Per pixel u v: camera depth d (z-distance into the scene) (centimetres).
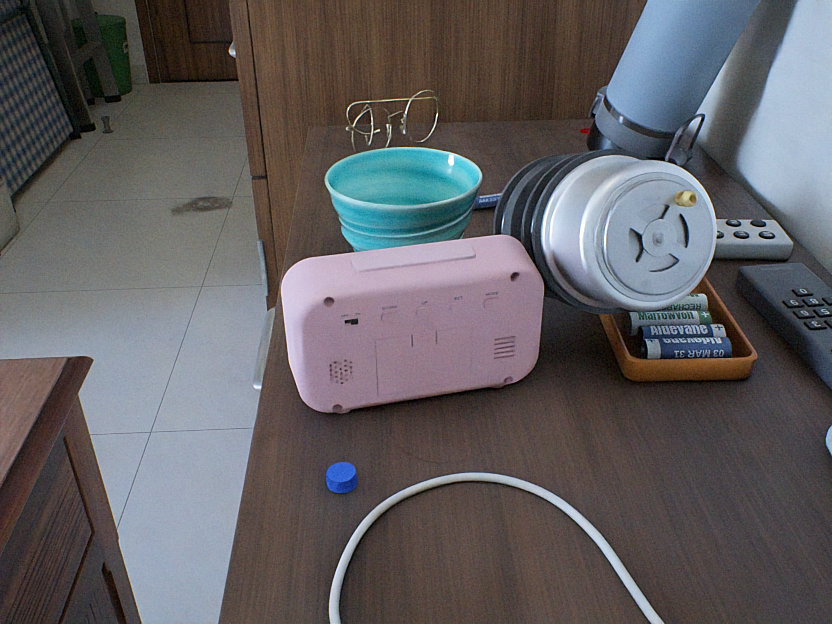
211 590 129.6
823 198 59.7
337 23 83.5
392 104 88.3
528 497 38.0
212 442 160.5
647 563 34.6
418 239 51.8
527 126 83.9
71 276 219.7
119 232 243.1
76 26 343.9
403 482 39.0
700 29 63.1
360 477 39.3
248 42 84.1
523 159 75.8
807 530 36.1
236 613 32.6
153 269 222.8
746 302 53.2
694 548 35.3
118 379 178.9
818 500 37.7
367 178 58.2
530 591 33.4
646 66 66.7
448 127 83.8
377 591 33.5
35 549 47.7
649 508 37.4
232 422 165.8
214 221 249.2
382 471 39.6
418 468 39.8
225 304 206.3
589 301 44.0
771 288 51.4
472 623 32.1
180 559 135.1
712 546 35.4
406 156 58.6
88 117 318.1
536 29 85.0
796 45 62.8
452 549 35.4
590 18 84.7
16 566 45.1
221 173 283.1
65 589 51.9
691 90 66.9
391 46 85.1
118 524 142.0
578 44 86.0
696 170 73.1
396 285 39.9
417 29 84.3
